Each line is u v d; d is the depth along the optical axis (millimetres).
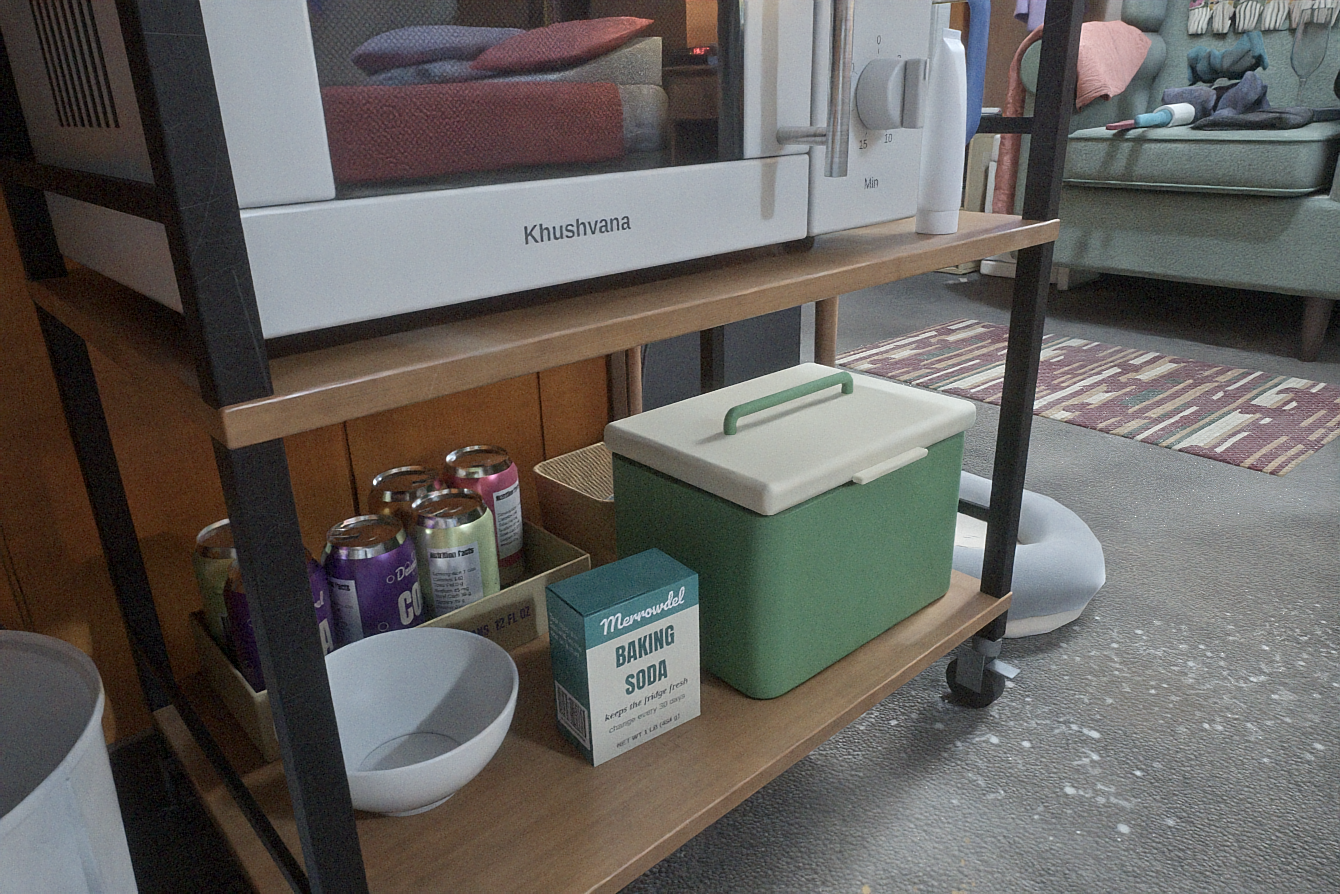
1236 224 1820
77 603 674
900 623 757
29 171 466
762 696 662
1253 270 1819
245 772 611
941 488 741
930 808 725
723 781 590
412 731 629
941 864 673
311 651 360
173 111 282
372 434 798
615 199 434
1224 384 1686
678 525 677
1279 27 2076
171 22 276
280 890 518
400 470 776
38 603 656
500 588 742
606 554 823
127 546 634
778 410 735
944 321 2210
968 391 1690
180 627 729
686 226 469
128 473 674
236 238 303
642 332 432
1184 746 784
